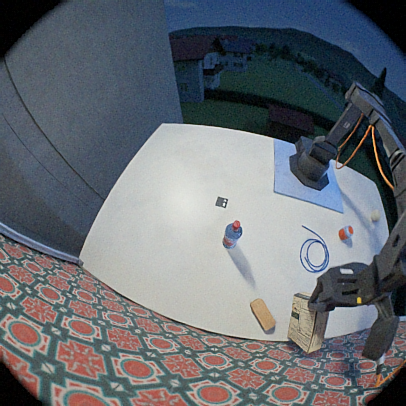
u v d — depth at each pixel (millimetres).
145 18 370
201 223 451
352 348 112
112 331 150
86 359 62
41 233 494
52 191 543
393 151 66
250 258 392
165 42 749
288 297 328
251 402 55
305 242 393
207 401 61
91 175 796
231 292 353
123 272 386
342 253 360
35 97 202
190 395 69
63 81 301
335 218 424
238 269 381
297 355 172
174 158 591
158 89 1077
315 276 343
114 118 799
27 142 290
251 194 489
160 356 140
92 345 91
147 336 190
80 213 799
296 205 460
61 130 460
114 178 1026
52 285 156
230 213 461
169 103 1345
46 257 245
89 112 585
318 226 417
